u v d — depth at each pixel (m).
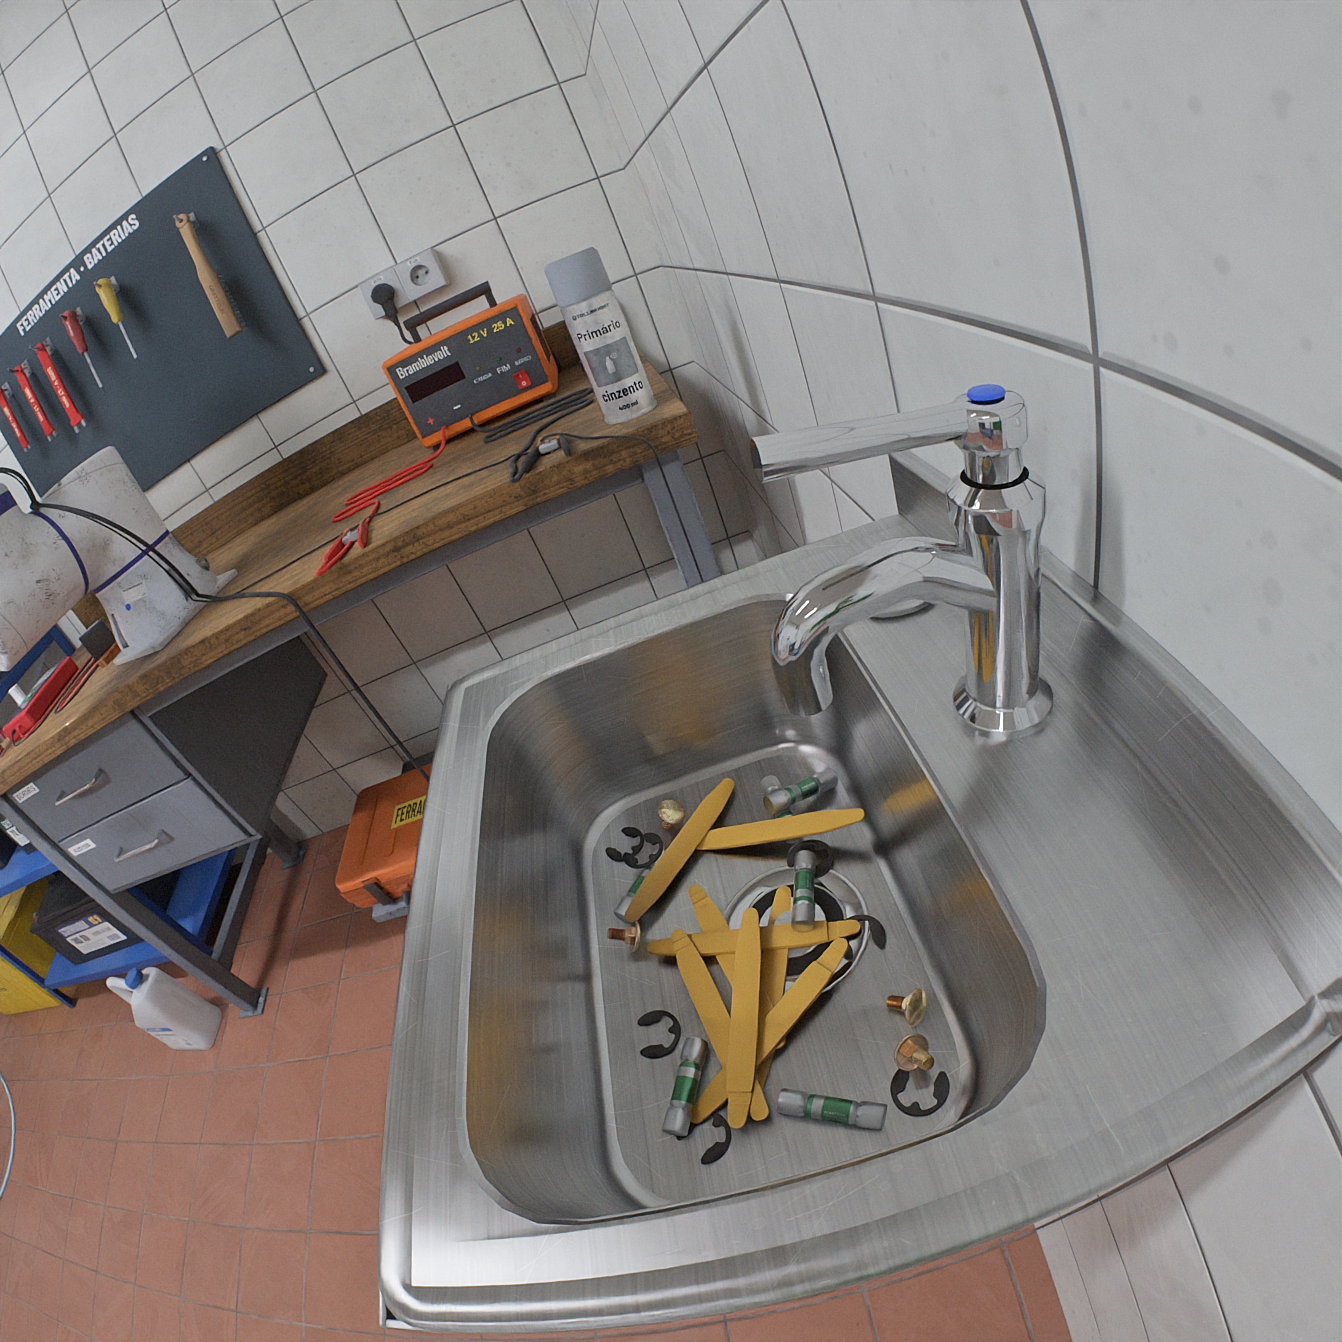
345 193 0.914
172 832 1.015
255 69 0.710
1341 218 0.066
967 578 0.228
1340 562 0.115
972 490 0.213
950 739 0.282
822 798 0.437
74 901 1.420
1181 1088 0.145
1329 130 0.054
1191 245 0.119
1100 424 0.204
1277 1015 0.143
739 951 0.358
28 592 0.633
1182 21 0.068
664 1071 0.334
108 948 1.542
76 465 1.080
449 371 0.927
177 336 0.987
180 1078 1.298
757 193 0.442
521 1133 0.253
